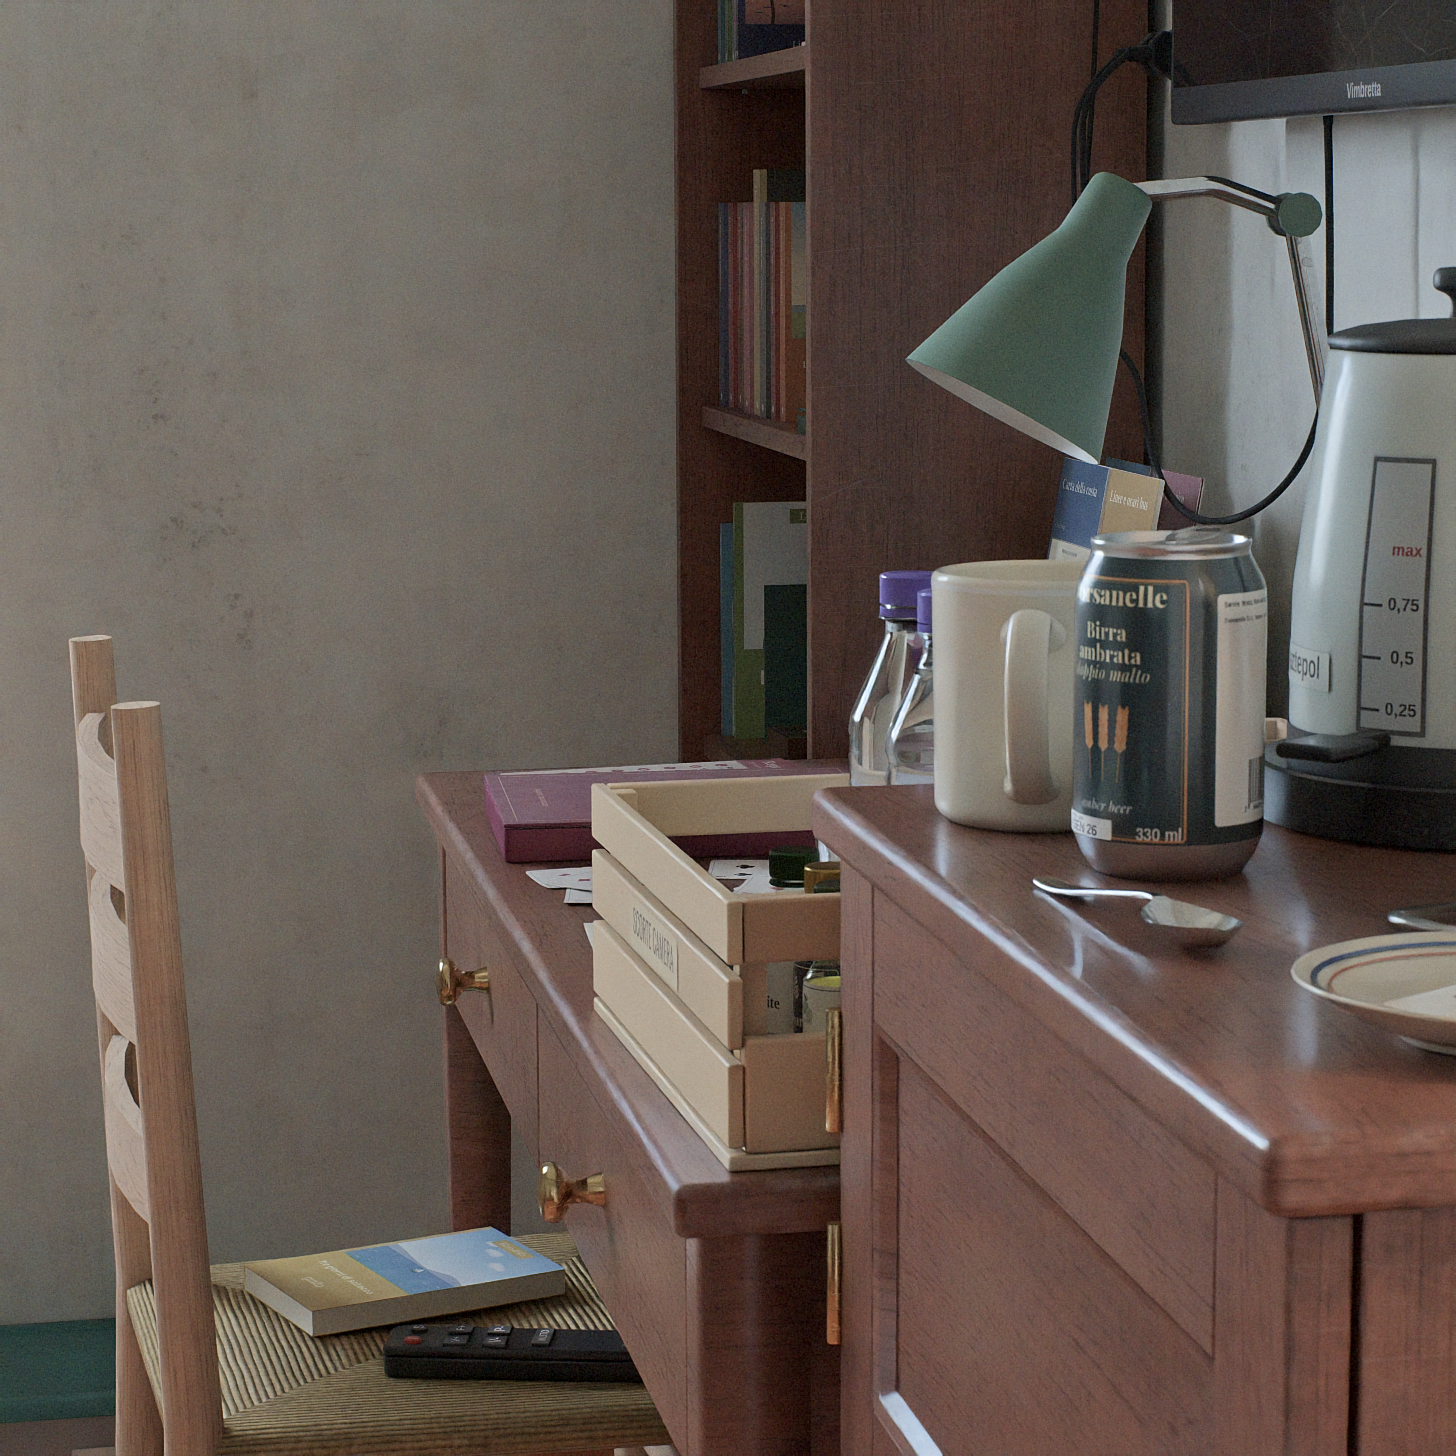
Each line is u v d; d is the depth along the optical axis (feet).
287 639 10.404
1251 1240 3.004
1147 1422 3.409
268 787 10.456
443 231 10.320
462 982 7.313
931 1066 4.131
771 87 10.057
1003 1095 3.810
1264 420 7.895
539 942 6.343
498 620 10.512
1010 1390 3.919
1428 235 6.907
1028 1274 3.828
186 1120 6.555
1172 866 3.923
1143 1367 3.416
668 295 10.468
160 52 10.100
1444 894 3.861
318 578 10.396
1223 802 3.915
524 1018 6.734
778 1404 4.881
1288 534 7.763
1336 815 4.166
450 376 10.383
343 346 10.314
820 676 8.545
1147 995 3.378
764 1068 4.815
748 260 9.774
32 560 10.236
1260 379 7.912
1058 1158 3.601
